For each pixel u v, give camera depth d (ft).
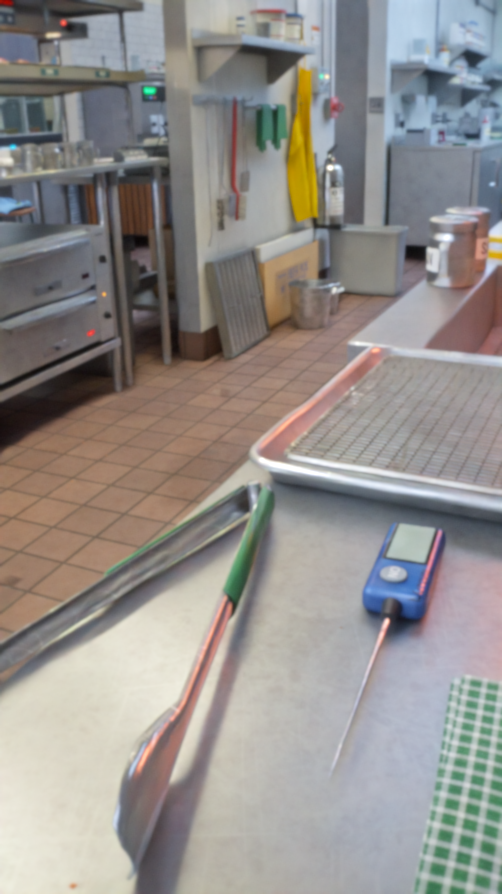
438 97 24.613
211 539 1.692
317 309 14.746
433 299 3.603
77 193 20.811
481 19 29.996
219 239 13.053
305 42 15.116
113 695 1.241
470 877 0.892
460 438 1.978
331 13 15.917
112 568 1.467
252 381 12.113
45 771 1.095
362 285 17.439
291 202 15.636
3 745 1.143
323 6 15.418
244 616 1.430
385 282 17.190
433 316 3.309
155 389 11.880
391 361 2.718
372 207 21.093
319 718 1.182
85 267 10.515
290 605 1.458
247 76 13.109
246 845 0.975
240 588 1.403
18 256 9.163
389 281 17.142
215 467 9.222
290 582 1.530
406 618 1.410
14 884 0.927
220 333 13.077
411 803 1.028
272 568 1.578
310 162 15.556
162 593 1.505
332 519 1.760
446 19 24.738
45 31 10.169
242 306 13.658
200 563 1.602
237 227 13.604
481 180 20.229
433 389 2.326
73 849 0.974
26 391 11.959
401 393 2.308
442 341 3.180
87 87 11.865
